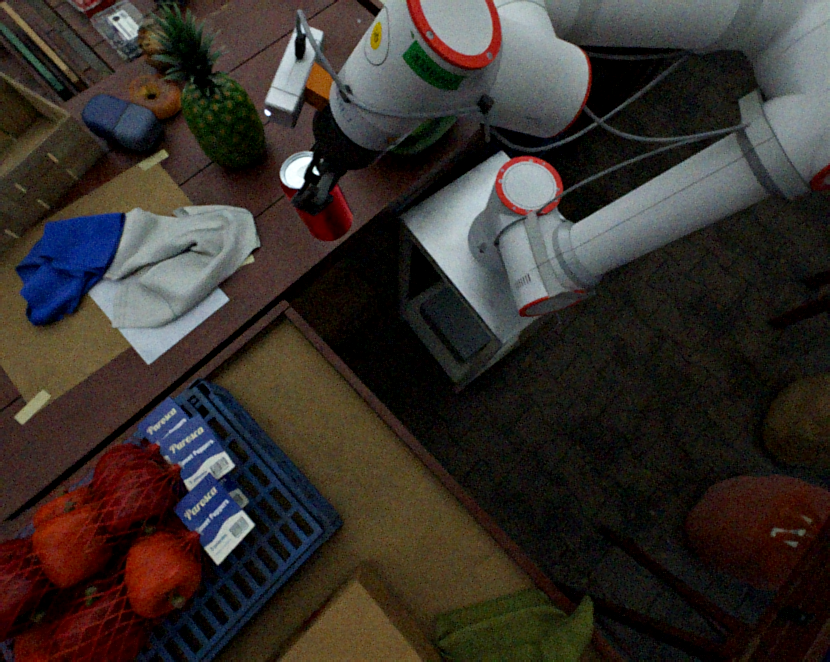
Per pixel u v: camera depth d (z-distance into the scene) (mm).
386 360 1713
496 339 950
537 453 1639
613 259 695
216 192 881
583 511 1589
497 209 818
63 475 734
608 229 676
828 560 776
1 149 880
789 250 1918
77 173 868
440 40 306
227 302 819
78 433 745
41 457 732
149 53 897
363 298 1547
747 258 1899
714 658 864
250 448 666
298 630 663
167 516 549
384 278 1808
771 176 531
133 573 500
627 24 460
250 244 846
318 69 413
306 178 507
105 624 487
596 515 1587
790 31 511
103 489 575
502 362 1731
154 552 511
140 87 916
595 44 483
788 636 727
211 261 824
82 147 849
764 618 794
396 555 730
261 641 689
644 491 1617
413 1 298
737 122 2098
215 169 895
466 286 967
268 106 392
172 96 907
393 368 1706
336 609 601
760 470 1654
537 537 1559
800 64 504
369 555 729
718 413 1708
